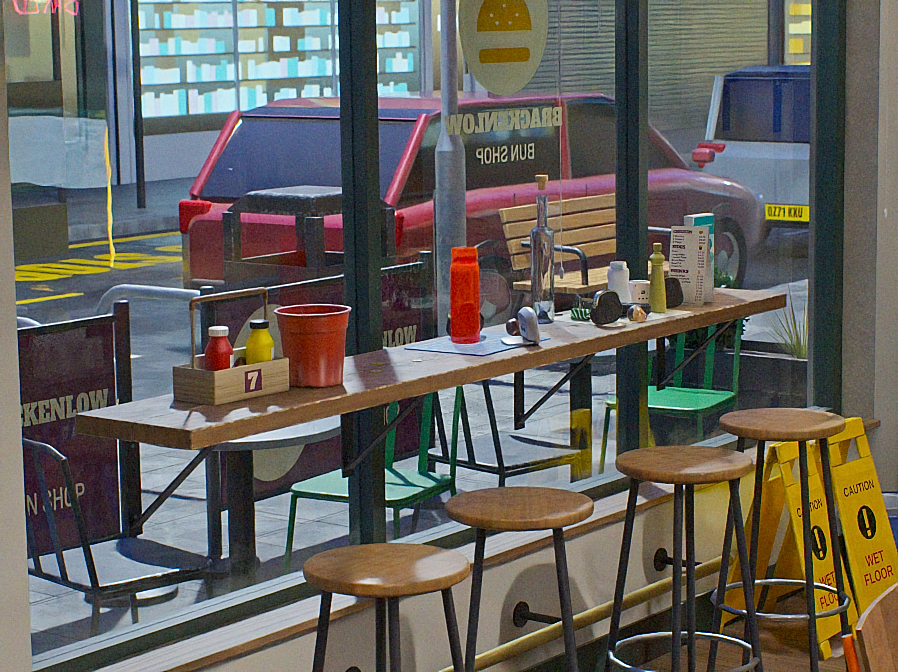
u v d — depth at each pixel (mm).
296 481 7575
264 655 4853
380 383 4635
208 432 4183
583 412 7351
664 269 11603
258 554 7446
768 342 8424
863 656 3639
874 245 7140
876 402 7225
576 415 7356
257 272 9600
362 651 5133
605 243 11780
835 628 6230
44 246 4456
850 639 3664
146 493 8421
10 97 4352
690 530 5386
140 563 5546
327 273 9447
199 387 4422
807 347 7338
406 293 8006
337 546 7542
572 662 4720
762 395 8094
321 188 9788
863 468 6536
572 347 5168
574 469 7388
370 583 4130
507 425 9691
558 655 5791
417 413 6876
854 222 7173
